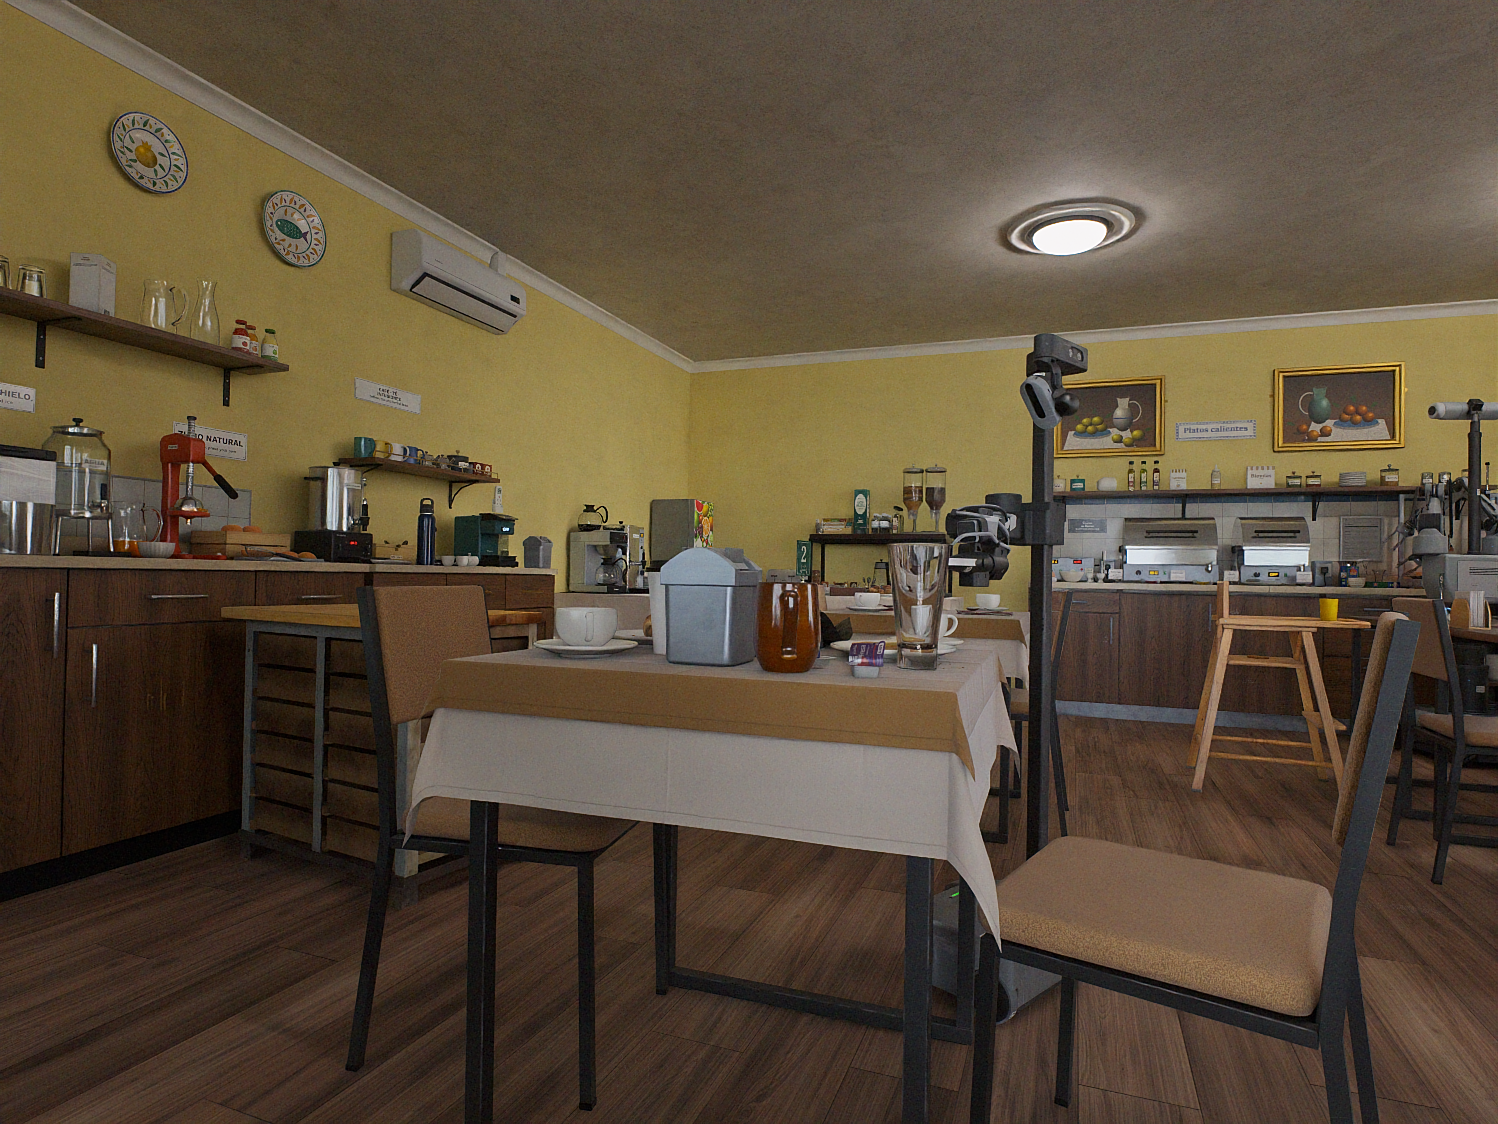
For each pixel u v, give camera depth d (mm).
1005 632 2766
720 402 7100
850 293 5329
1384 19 2632
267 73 3047
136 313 2943
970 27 2727
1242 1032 1630
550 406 5298
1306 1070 1503
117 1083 1397
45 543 2168
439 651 1632
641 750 1082
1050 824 3021
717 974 1771
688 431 7193
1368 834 844
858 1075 1472
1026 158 3573
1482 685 4226
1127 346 5968
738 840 2775
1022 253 4617
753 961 1903
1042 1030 1630
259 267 3390
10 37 2571
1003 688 2796
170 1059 1470
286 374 3516
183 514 2882
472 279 4303
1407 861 2665
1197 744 3950
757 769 1028
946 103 3171
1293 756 4291
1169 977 955
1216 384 5759
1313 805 3335
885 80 3032
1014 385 6242
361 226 3873
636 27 2761
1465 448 5246
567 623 1250
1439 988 1817
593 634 1253
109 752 2298
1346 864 855
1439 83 2959
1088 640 5394
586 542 5410
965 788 926
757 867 2521
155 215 2998
